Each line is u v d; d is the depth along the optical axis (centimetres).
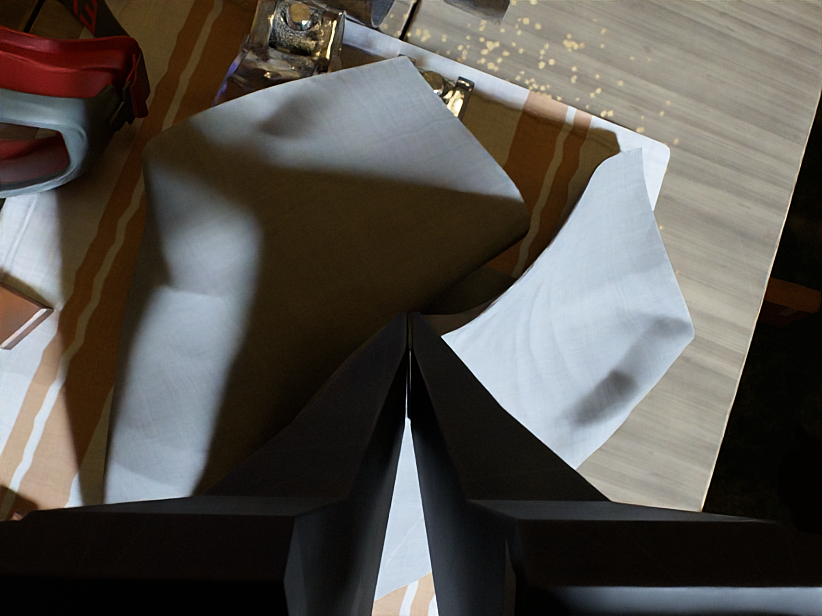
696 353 26.8
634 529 5.1
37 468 23.6
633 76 27.9
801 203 127.1
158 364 18.9
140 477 20.4
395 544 22.2
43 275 24.4
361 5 22.3
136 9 26.0
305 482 7.5
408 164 16.7
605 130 27.3
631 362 25.1
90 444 23.9
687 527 5.1
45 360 24.0
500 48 27.5
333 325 16.4
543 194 26.7
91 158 21.9
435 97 18.2
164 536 5.0
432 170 16.8
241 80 16.8
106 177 25.0
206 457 19.4
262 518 5.2
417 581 24.5
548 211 26.6
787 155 28.2
